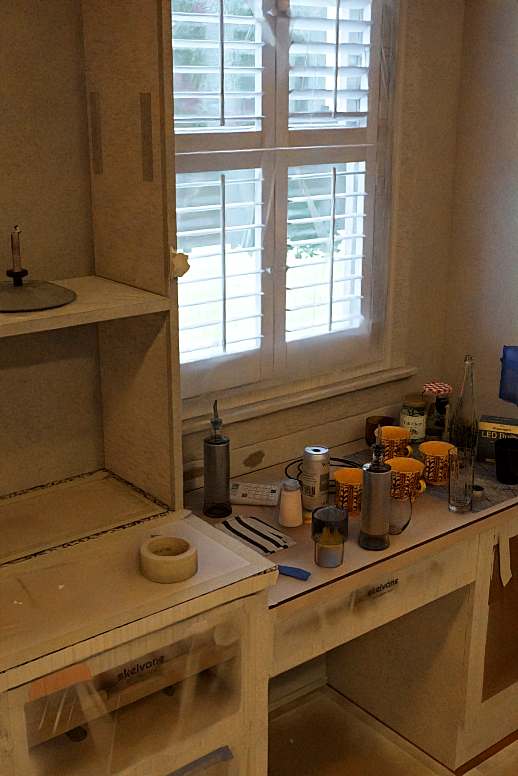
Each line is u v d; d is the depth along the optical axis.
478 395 2.912
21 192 1.985
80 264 2.112
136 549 1.882
